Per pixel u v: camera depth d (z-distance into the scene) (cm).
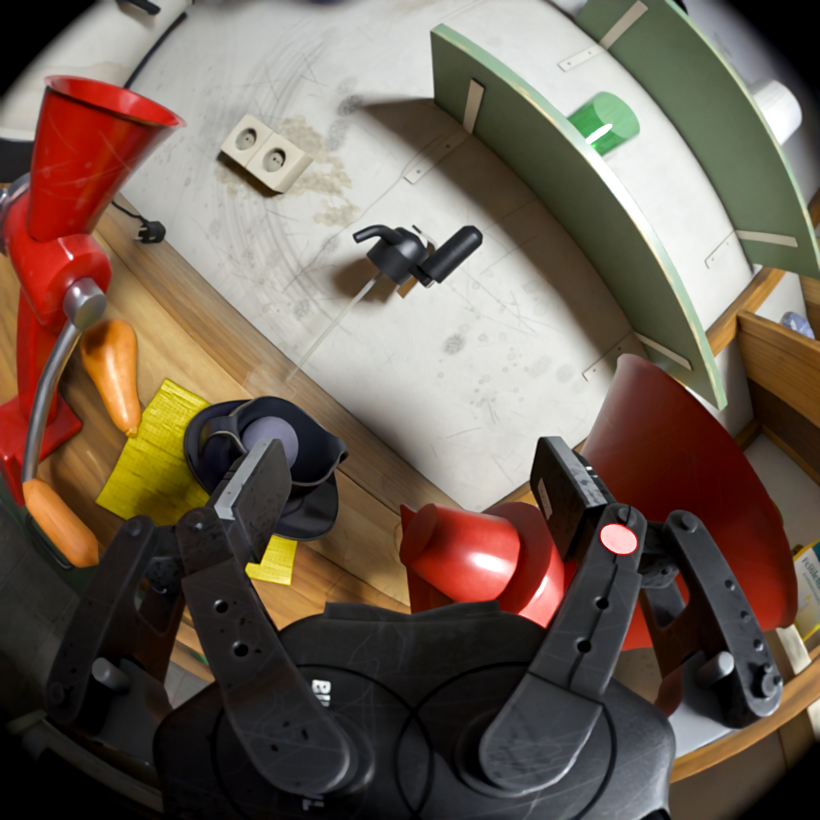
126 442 22.5
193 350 36.4
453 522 13.7
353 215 42.5
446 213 41.7
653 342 40.5
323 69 30.1
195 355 36.3
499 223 41.7
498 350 50.7
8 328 13.4
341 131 36.0
